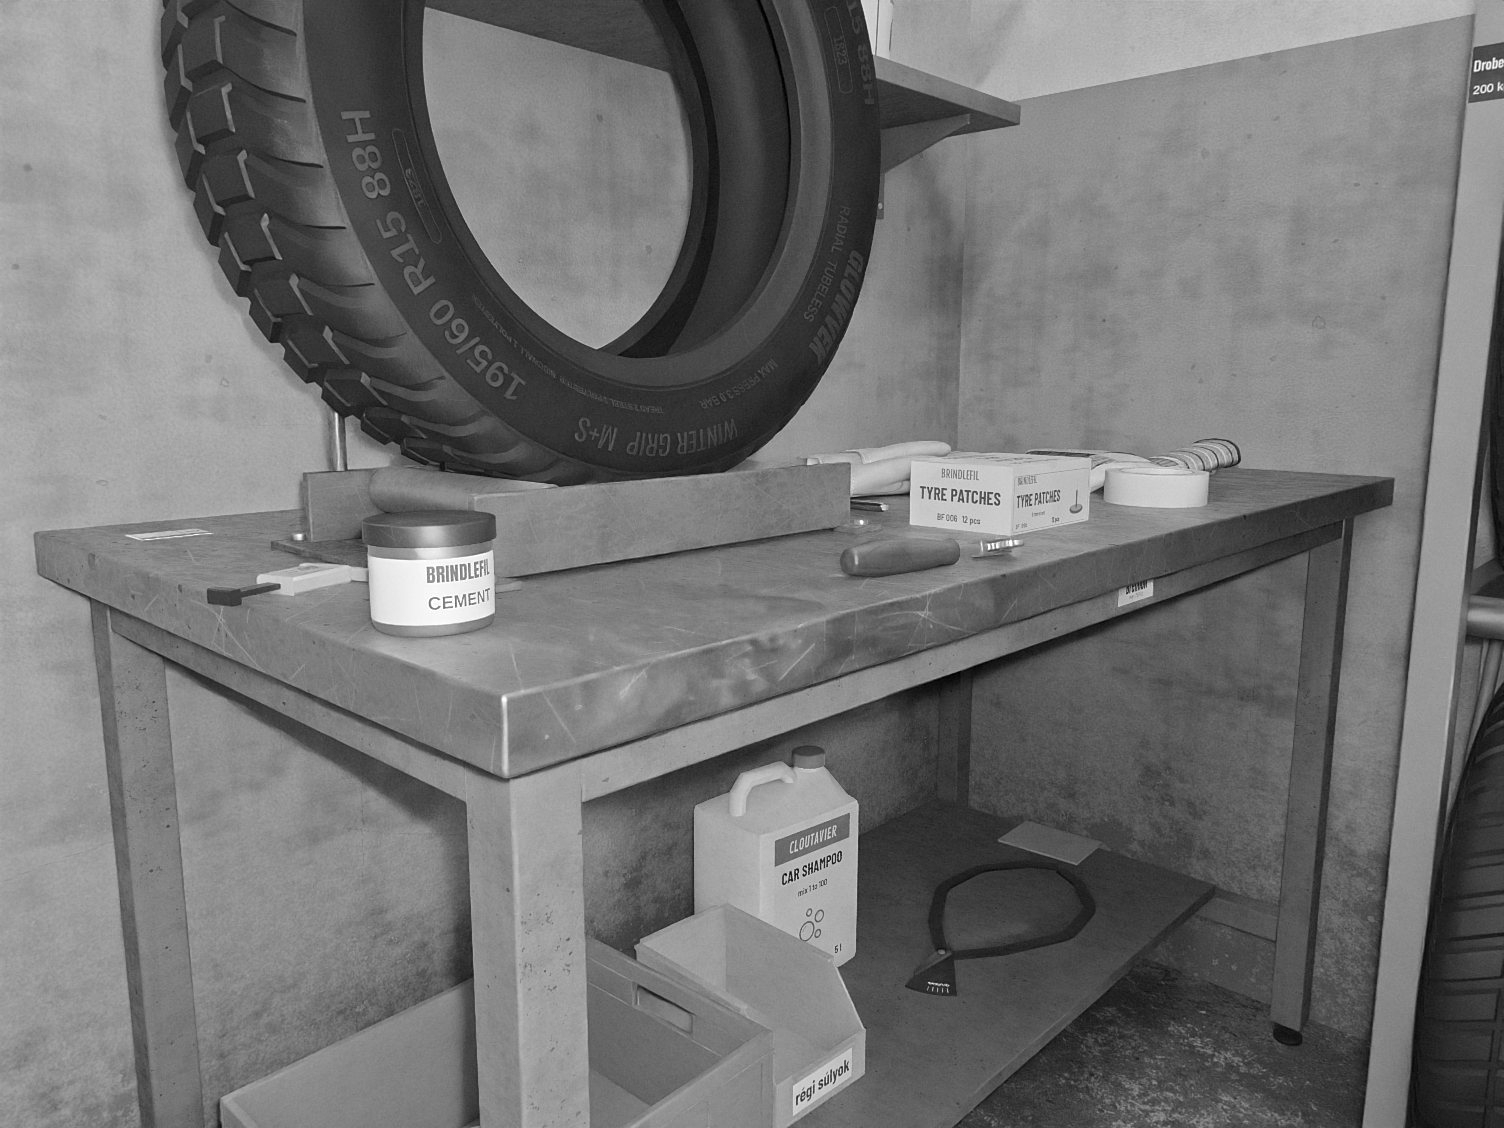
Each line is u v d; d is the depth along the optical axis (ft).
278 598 2.305
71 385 3.310
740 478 2.971
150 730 3.316
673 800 5.385
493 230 4.301
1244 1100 5.135
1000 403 6.622
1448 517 3.537
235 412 3.667
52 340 3.262
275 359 3.743
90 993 3.542
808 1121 3.888
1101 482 4.384
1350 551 5.201
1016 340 6.500
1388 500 5.097
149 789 3.333
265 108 2.154
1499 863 3.406
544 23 4.124
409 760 2.043
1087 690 6.447
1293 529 4.146
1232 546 3.700
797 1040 4.340
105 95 3.290
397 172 2.263
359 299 2.304
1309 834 5.359
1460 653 3.621
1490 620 3.600
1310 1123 4.978
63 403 3.301
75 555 2.997
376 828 4.222
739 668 1.976
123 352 3.403
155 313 3.456
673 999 3.755
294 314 2.486
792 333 3.223
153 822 3.352
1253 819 5.865
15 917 3.361
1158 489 3.919
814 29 3.174
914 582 2.499
